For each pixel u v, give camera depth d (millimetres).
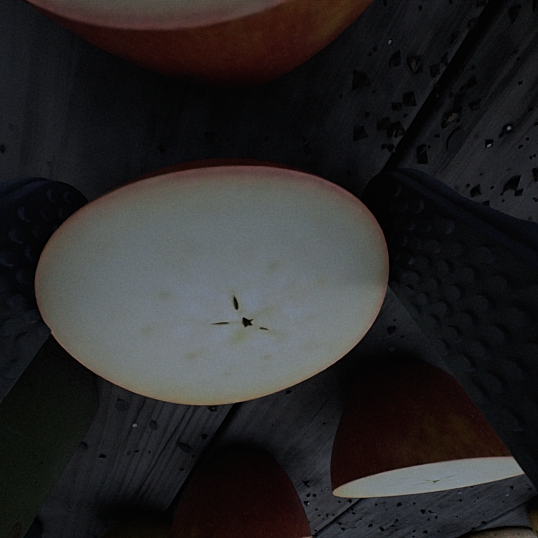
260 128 71
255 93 68
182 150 73
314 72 66
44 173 75
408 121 72
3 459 70
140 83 66
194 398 73
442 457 68
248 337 60
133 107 68
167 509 192
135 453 143
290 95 68
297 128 72
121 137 71
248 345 62
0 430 71
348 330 66
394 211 55
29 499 79
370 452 78
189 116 70
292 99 69
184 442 139
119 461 146
